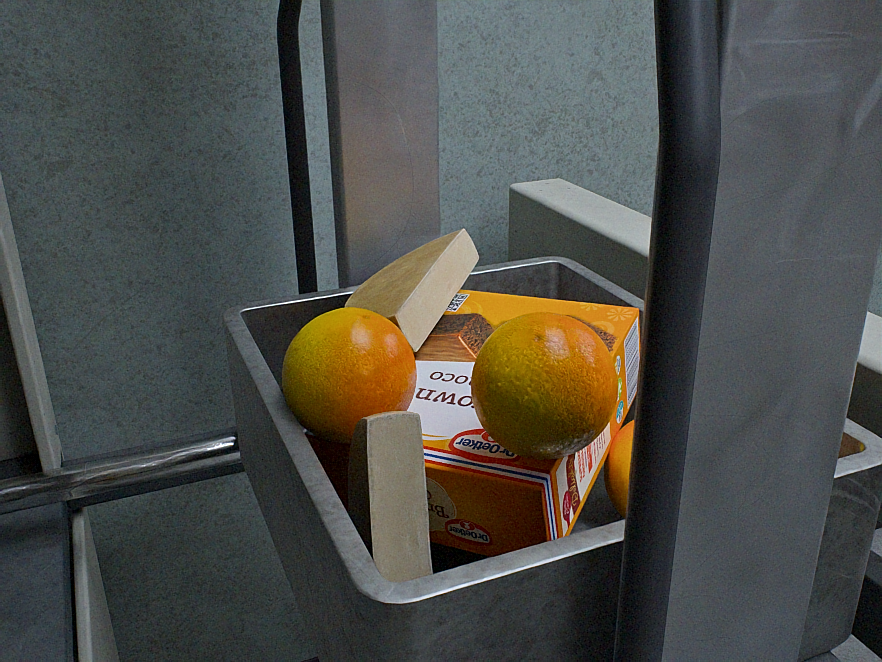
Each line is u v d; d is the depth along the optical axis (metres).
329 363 0.451
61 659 0.606
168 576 1.019
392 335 0.469
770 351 0.296
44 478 0.712
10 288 0.710
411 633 0.342
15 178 0.799
